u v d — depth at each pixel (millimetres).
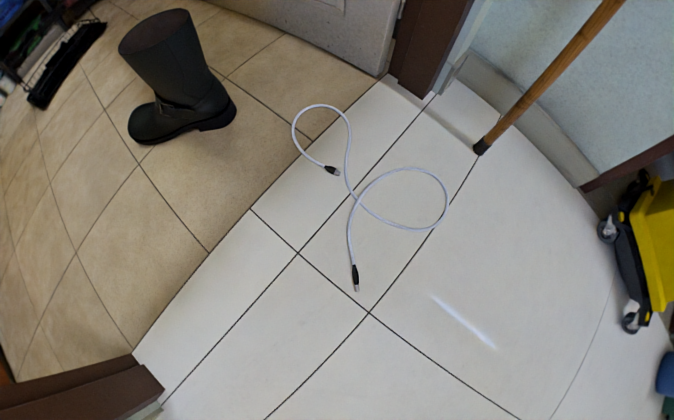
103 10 760
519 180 522
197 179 508
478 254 475
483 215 497
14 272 417
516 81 472
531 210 502
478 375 406
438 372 412
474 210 500
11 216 467
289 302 449
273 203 497
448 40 387
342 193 505
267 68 590
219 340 425
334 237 482
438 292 456
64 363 367
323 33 547
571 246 479
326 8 464
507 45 419
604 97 311
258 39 623
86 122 558
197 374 401
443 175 519
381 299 453
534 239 484
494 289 456
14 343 350
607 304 432
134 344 407
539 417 361
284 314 443
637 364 363
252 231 482
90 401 212
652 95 212
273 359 419
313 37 581
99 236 467
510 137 553
